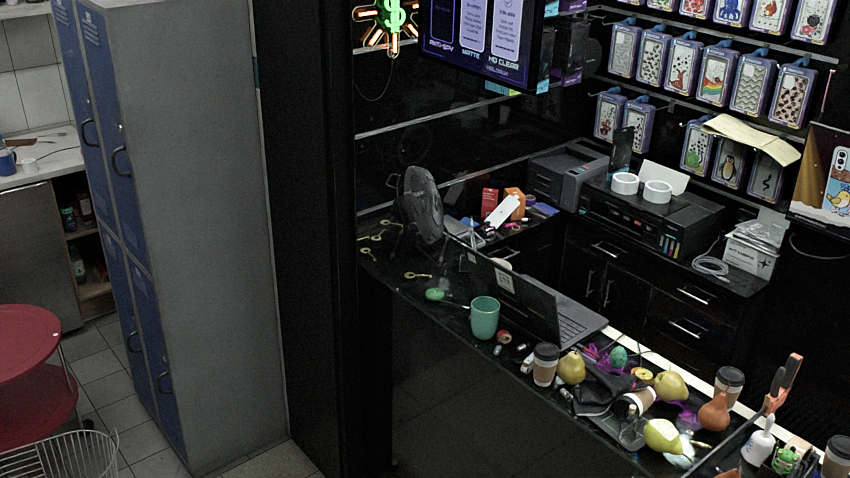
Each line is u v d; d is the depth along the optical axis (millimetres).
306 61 2003
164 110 2137
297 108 2123
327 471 2797
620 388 1765
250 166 2402
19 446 2623
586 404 1768
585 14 2911
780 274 2454
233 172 2369
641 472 1620
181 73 2125
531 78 1770
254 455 2923
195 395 2633
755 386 2662
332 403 2562
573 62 2801
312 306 2451
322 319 2419
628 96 2976
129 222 2371
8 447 2616
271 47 2138
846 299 2299
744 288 2465
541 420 1849
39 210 3221
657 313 2753
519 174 3049
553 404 1774
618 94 2997
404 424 2441
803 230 2346
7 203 3121
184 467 2858
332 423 2616
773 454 1486
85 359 3424
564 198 2923
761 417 1742
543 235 2966
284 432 3013
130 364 3069
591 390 1794
